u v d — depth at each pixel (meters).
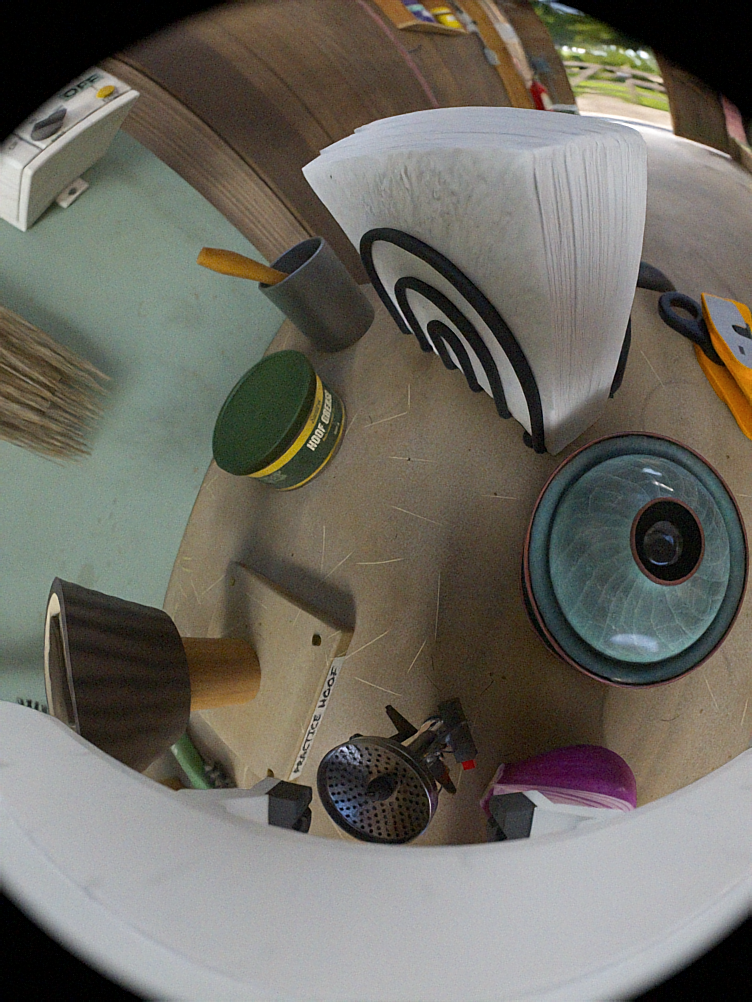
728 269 0.713
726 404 0.130
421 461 0.222
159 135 0.113
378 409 0.251
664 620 0.081
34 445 0.155
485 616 0.177
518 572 0.159
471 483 0.202
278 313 0.351
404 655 0.191
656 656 0.084
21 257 0.080
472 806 0.144
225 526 0.299
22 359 0.116
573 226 0.052
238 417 0.241
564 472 0.119
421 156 0.054
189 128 0.132
